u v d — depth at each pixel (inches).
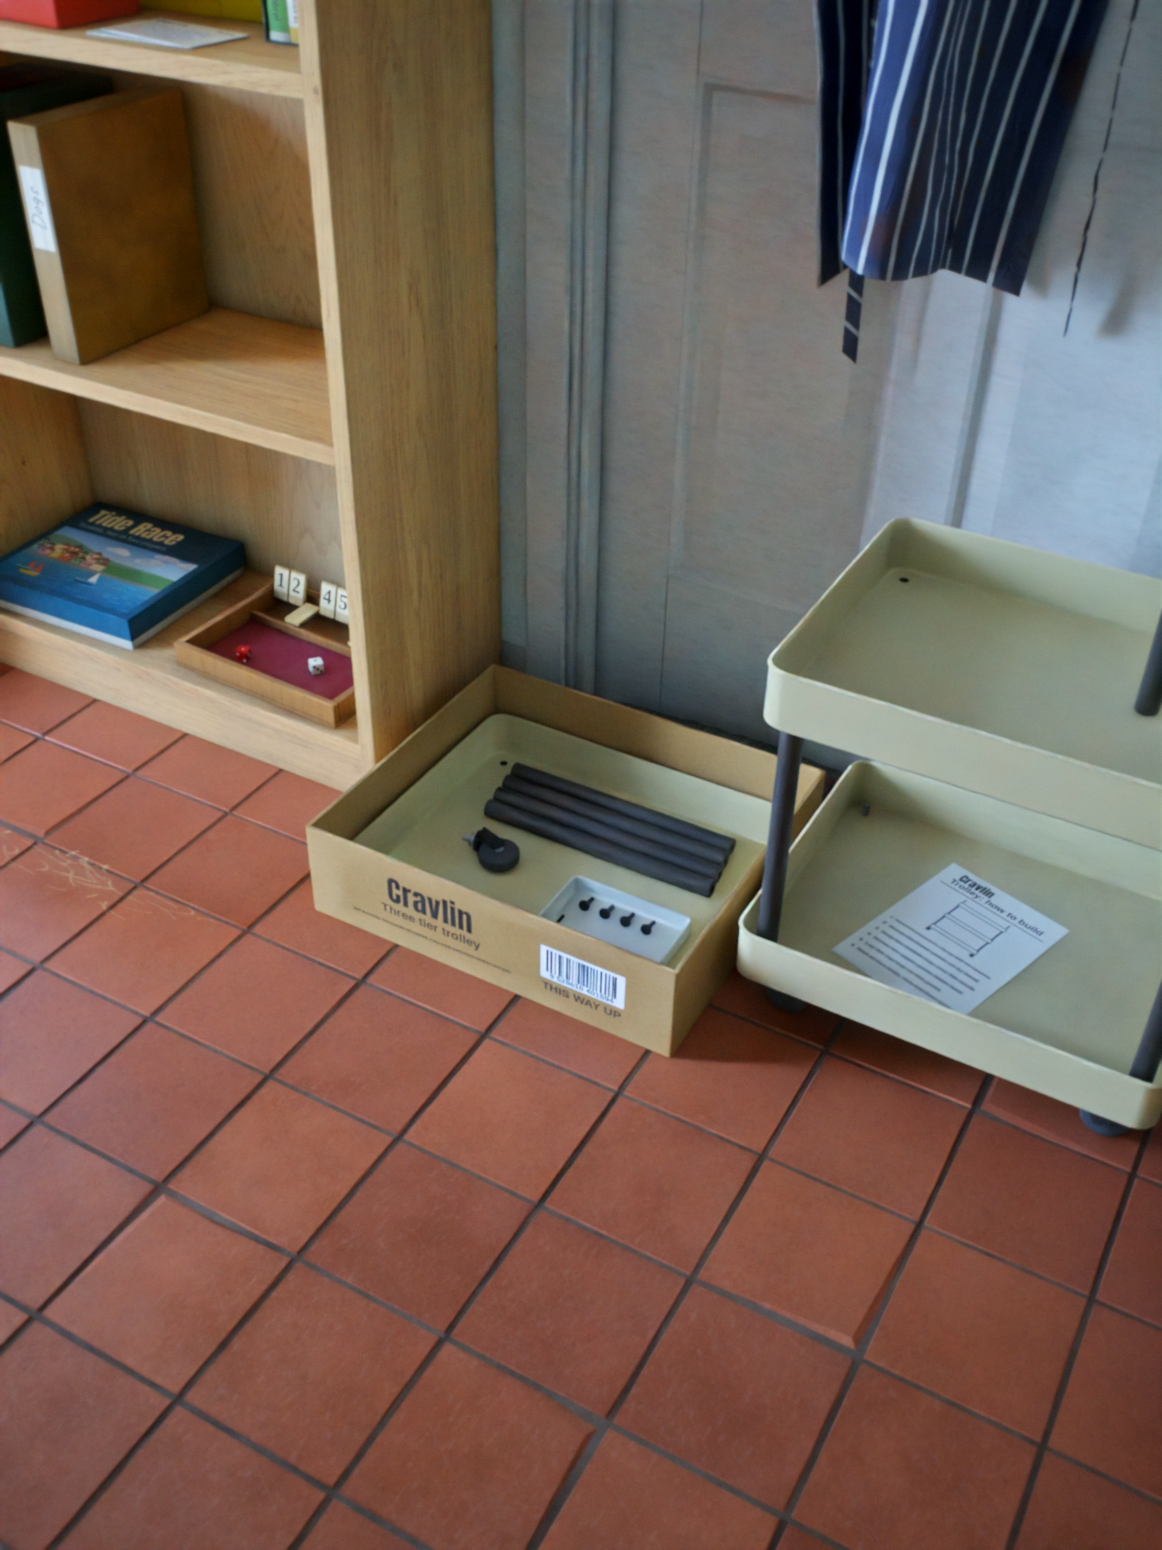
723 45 58.60
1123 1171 56.13
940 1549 44.62
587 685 78.28
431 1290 51.34
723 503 69.68
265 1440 46.92
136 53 56.29
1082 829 63.72
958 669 55.32
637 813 71.07
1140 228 54.80
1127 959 60.55
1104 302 56.76
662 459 69.88
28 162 63.34
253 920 66.12
